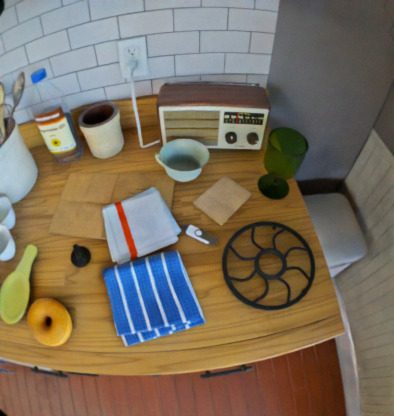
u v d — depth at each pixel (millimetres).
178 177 547
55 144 552
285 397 994
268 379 1064
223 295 444
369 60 578
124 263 461
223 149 644
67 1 362
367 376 830
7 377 913
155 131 682
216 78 630
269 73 631
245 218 534
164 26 484
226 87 557
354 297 1053
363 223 987
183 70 597
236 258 484
